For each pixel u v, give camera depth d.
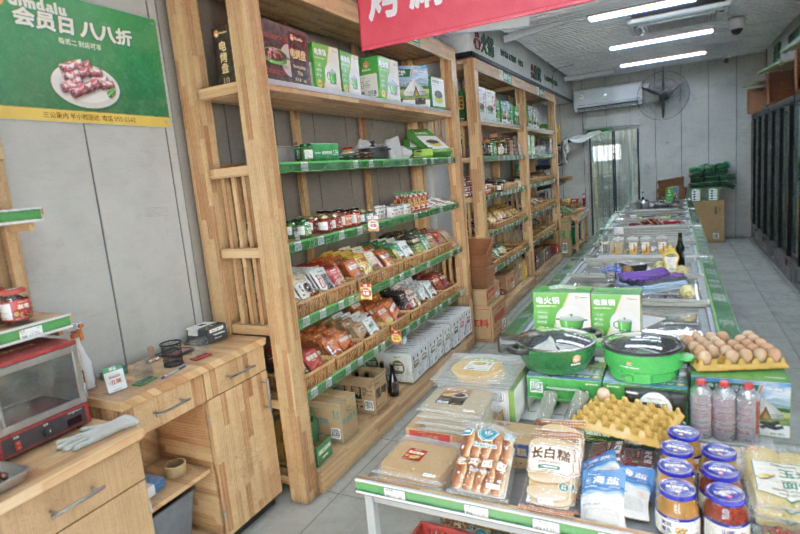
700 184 9.208
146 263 2.502
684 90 9.411
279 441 3.050
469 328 4.919
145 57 2.501
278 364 2.685
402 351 3.943
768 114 7.348
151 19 2.532
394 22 3.037
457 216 4.854
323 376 2.993
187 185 2.717
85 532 1.681
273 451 2.713
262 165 2.507
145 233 2.499
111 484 1.760
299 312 2.811
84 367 2.102
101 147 2.311
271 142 2.546
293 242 2.735
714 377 1.874
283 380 2.689
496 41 5.890
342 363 3.136
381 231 4.510
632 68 9.221
